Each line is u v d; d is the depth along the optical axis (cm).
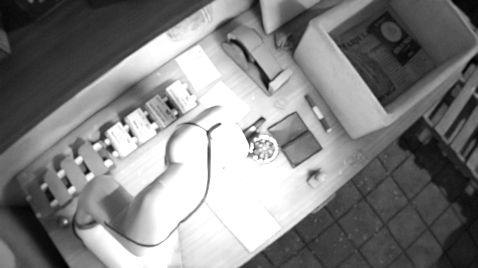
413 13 108.5
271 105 109.3
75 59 34.9
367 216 177.7
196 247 100.1
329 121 109.2
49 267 118.3
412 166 183.9
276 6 103.9
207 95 108.8
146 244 53.9
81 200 58.3
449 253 175.1
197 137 60.3
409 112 111.1
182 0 36.6
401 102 86.8
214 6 98.6
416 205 179.8
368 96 85.1
